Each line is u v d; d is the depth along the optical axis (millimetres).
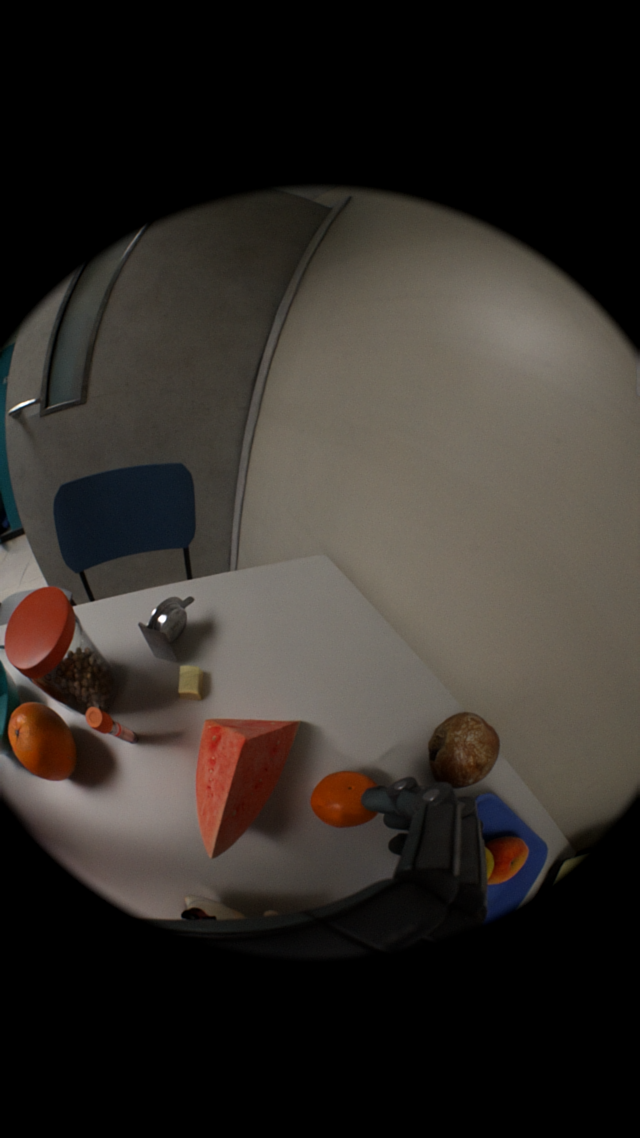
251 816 103
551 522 160
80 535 343
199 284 217
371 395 309
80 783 61
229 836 73
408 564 339
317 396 409
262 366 542
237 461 799
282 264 250
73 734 93
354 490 396
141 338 274
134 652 196
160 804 94
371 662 287
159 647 190
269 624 290
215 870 58
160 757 130
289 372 464
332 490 442
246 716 194
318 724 207
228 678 219
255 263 217
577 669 136
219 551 1038
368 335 262
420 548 316
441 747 184
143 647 205
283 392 504
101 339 182
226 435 700
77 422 319
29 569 702
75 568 348
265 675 235
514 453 176
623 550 83
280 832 109
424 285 131
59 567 525
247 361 533
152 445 559
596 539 114
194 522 537
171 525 507
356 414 346
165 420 531
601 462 85
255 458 702
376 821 129
